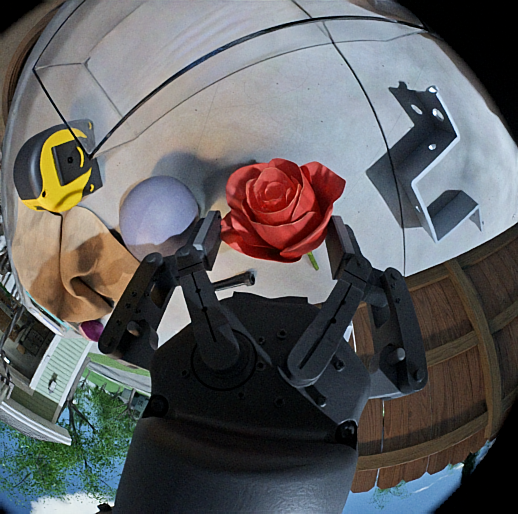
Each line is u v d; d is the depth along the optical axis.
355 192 0.114
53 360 2.748
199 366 0.062
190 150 0.124
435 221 0.093
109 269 0.245
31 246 0.192
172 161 0.133
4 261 0.870
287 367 0.051
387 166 0.091
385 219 0.118
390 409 0.578
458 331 0.493
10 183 0.176
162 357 0.066
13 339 4.197
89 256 0.208
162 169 0.139
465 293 0.504
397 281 0.066
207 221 0.117
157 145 0.125
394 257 0.137
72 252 0.185
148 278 0.092
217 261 0.198
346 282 0.068
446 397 0.356
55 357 2.800
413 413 0.462
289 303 0.073
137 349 0.076
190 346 0.068
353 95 0.068
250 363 0.060
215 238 0.122
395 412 0.545
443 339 0.560
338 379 0.050
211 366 0.054
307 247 0.104
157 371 0.063
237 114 0.100
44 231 0.181
